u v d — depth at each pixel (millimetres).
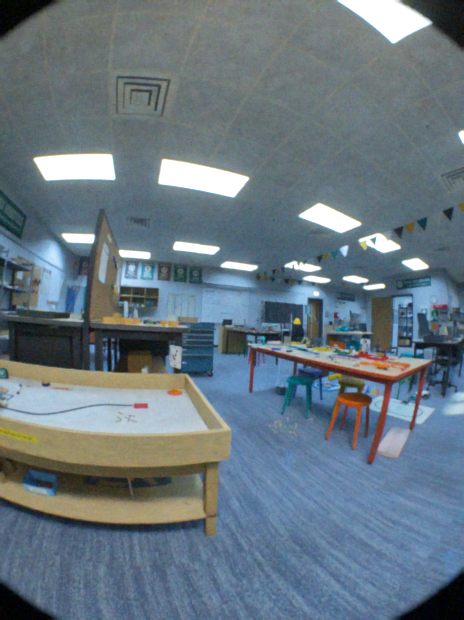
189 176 2576
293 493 865
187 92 1212
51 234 3998
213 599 230
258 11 358
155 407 932
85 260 6180
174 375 1244
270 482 986
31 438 381
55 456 404
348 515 605
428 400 1765
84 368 1132
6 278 2425
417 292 5655
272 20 430
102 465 456
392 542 319
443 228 2592
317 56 695
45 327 1085
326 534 520
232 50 764
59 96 855
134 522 481
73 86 815
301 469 1089
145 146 1913
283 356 2136
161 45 662
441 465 660
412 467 791
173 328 1343
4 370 785
